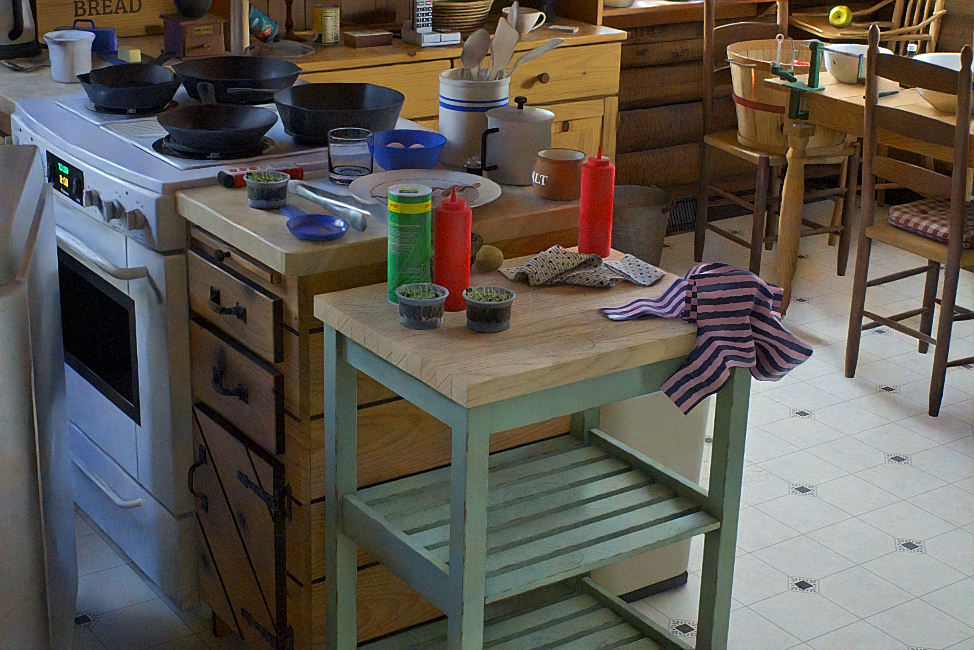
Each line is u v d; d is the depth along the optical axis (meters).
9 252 2.430
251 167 2.899
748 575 3.472
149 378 3.053
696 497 2.669
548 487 2.706
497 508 2.645
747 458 4.038
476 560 2.322
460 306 2.472
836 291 5.290
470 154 3.042
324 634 2.824
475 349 2.326
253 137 3.000
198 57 3.959
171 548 3.124
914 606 3.368
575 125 4.928
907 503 3.825
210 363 2.866
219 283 2.775
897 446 4.134
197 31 3.945
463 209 2.435
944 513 3.781
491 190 2.832
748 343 2.424
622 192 5.512
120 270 2.947
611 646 2.817
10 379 2.450
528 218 2.782
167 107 3.403
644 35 5.565
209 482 2.957
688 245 5.722
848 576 3.481
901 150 6.219
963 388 4.522
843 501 3.825
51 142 3.173
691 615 3.306
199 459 2.962
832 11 5.636
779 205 6.150
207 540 3.022
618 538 2.542
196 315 2.931
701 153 5.415
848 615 3.325
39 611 2.606
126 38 4.203
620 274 2.632
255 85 3.355
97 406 3.319
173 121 3.081
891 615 3.330
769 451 4.082
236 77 3.571
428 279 2.497
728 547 2.638
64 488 3.014
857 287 4.475
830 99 4.554
